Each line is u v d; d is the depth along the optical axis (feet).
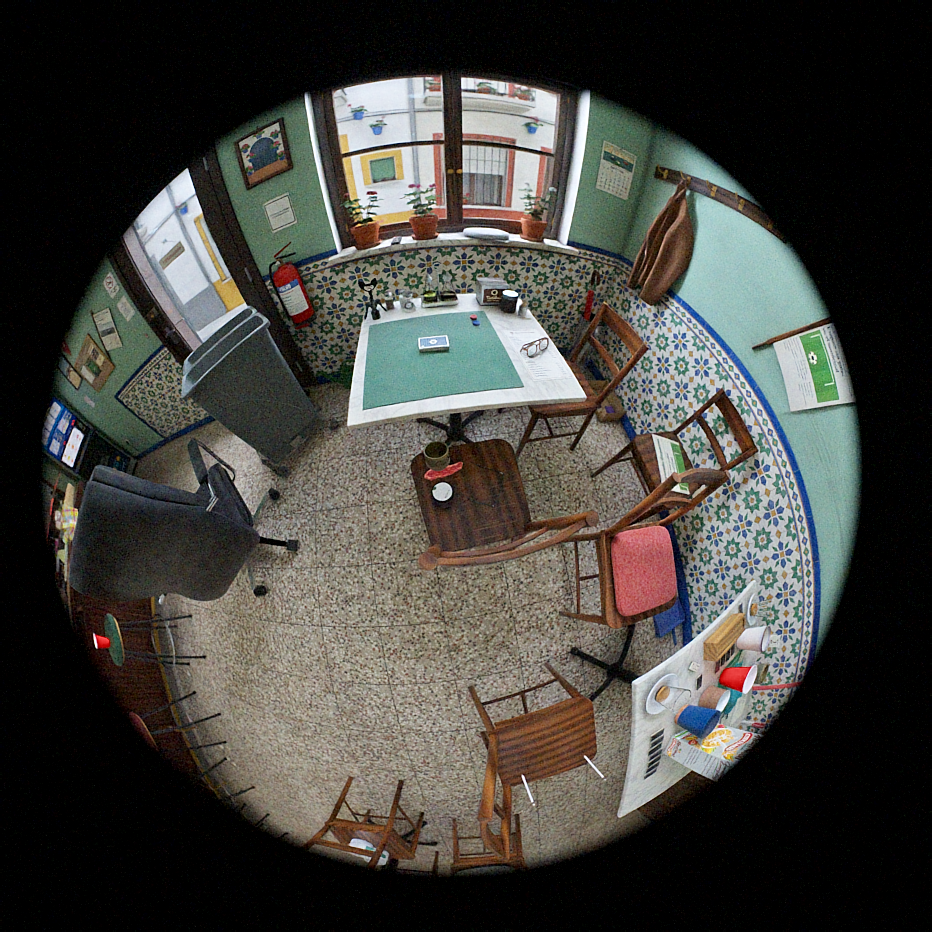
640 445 2.974
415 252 3.142
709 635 1.049
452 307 2.818
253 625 3.150
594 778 1.502
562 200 2.297
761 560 1.420
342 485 4.392
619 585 2.110
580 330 4.562
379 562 3.802
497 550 1.857
